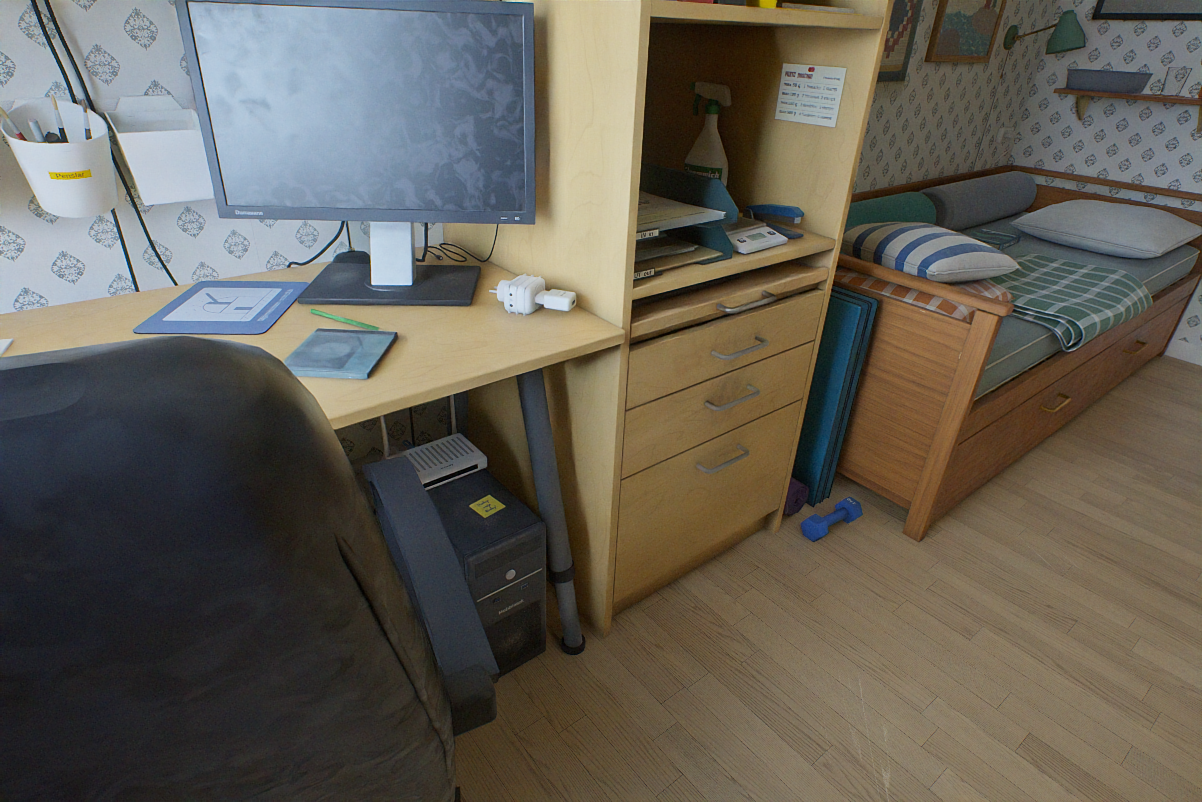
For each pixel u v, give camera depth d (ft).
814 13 3.547
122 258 3.802
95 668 0.841
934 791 3.875
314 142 3.423
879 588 5.292
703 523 4.984
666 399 4.094
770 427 5.027
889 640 4.837
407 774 1.639
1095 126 9.477
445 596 2.226
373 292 3.777
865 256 5.872
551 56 3.418
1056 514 6.210
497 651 4.269
